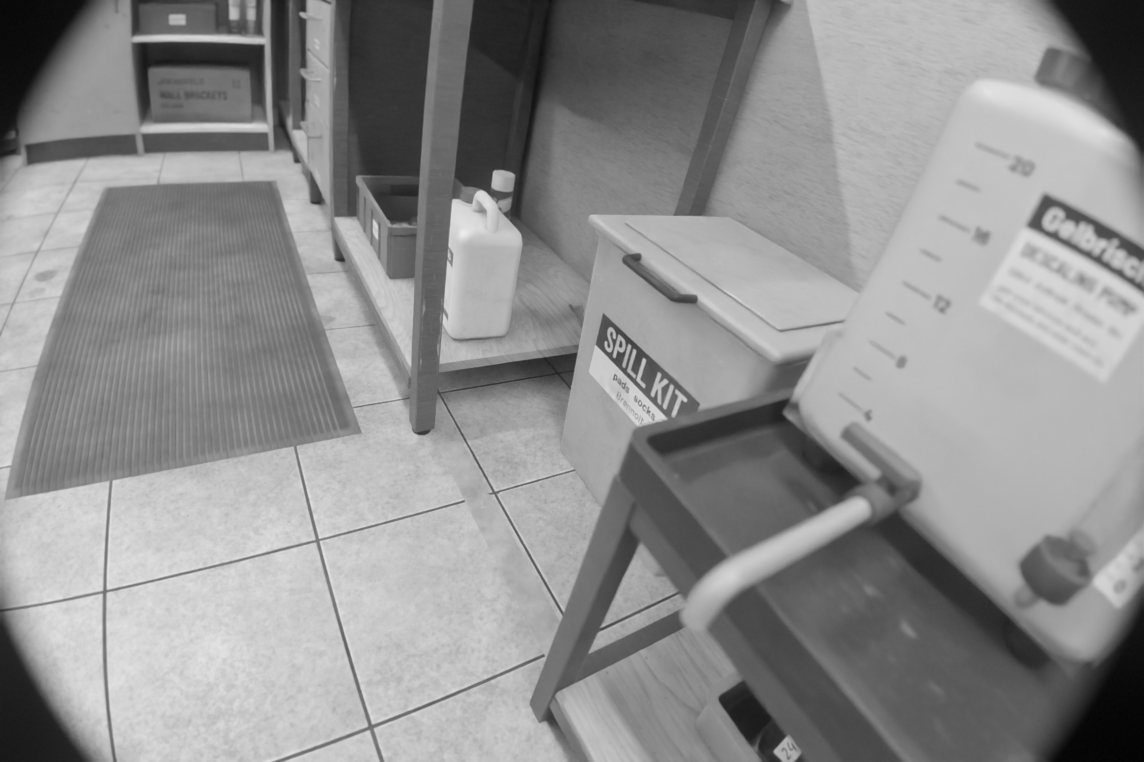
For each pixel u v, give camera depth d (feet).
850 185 2.669
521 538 2.907
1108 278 0.808
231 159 6.824
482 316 3.454
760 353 1.917
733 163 3.285
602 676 2.038
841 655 1.021
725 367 2.124
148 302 3.886
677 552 1.184
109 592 2.130
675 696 2.024
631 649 2.196
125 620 2.056
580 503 3.193
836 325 2.172
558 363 4.377
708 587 0.896
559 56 4.679
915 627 1.106
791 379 2.071
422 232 2.600
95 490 2.516
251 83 7.958
